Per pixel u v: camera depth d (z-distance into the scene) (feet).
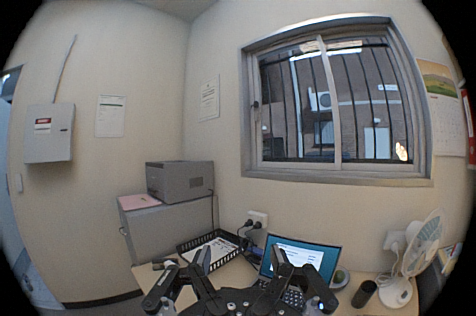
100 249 2.468
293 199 2.331
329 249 1.447
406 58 0.863
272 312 0.212
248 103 3.022
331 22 1.561
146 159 3.643
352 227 1.663
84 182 2.390
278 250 0.461
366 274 1.288
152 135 3.750
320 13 1.582
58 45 1.153
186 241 2.807
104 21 1.992
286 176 2.393
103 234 2.618
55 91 1.496
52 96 1.455
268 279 1.769
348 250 1.657
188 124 4.192
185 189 2.945
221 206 3.451
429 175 0.806
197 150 3.944
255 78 2.953
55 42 1.015
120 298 2.444
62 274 1.301
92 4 1.343
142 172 3.560
